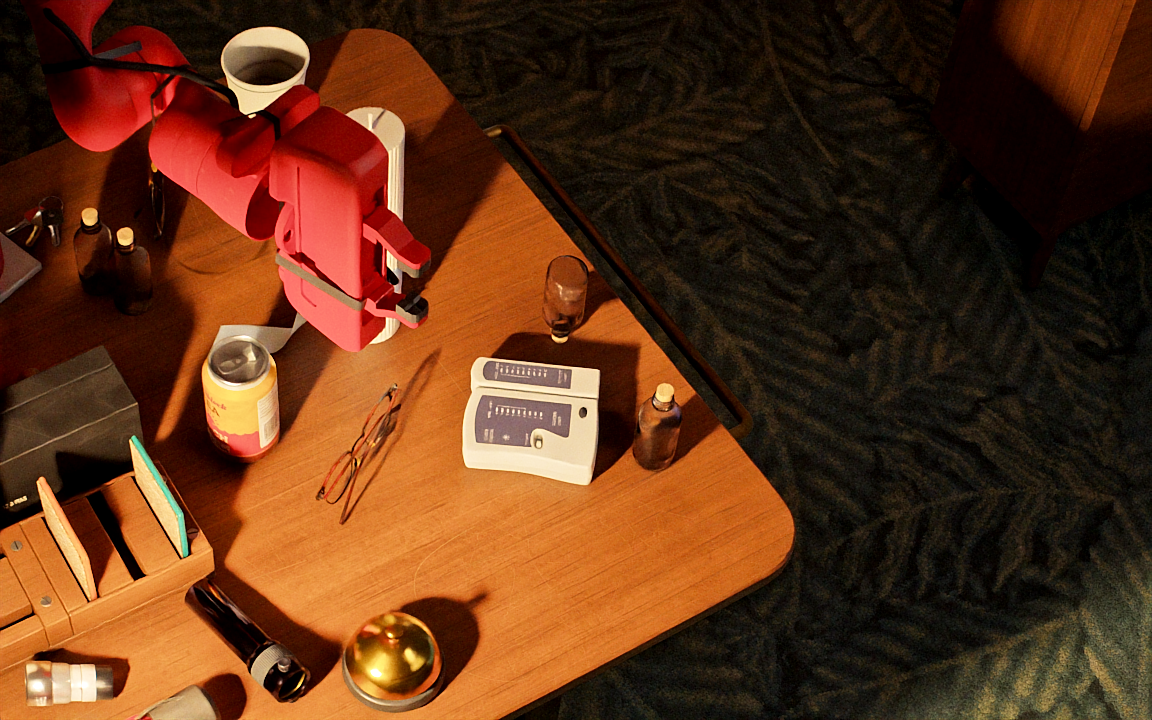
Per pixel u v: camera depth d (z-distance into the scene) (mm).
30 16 1418
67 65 1416
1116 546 2931
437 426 1852
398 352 1901
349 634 1708
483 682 1692
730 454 1862
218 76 3366
